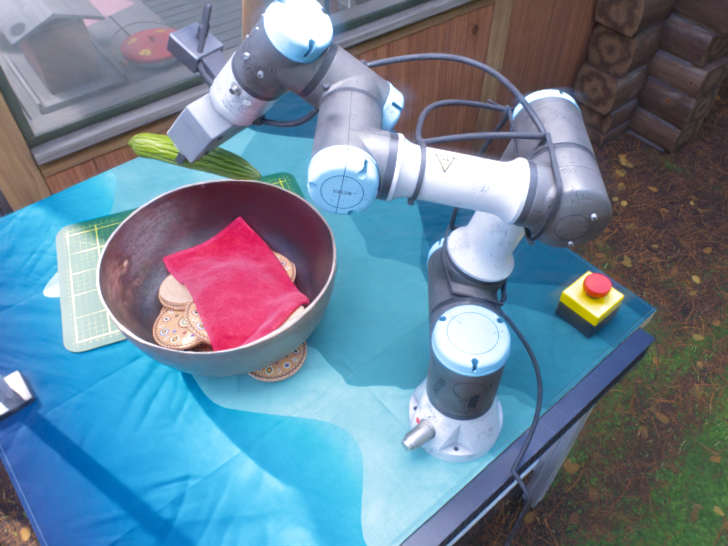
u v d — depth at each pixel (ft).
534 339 3.086
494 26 6.565
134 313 2.947
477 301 2.433
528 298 3.265
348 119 1.775
